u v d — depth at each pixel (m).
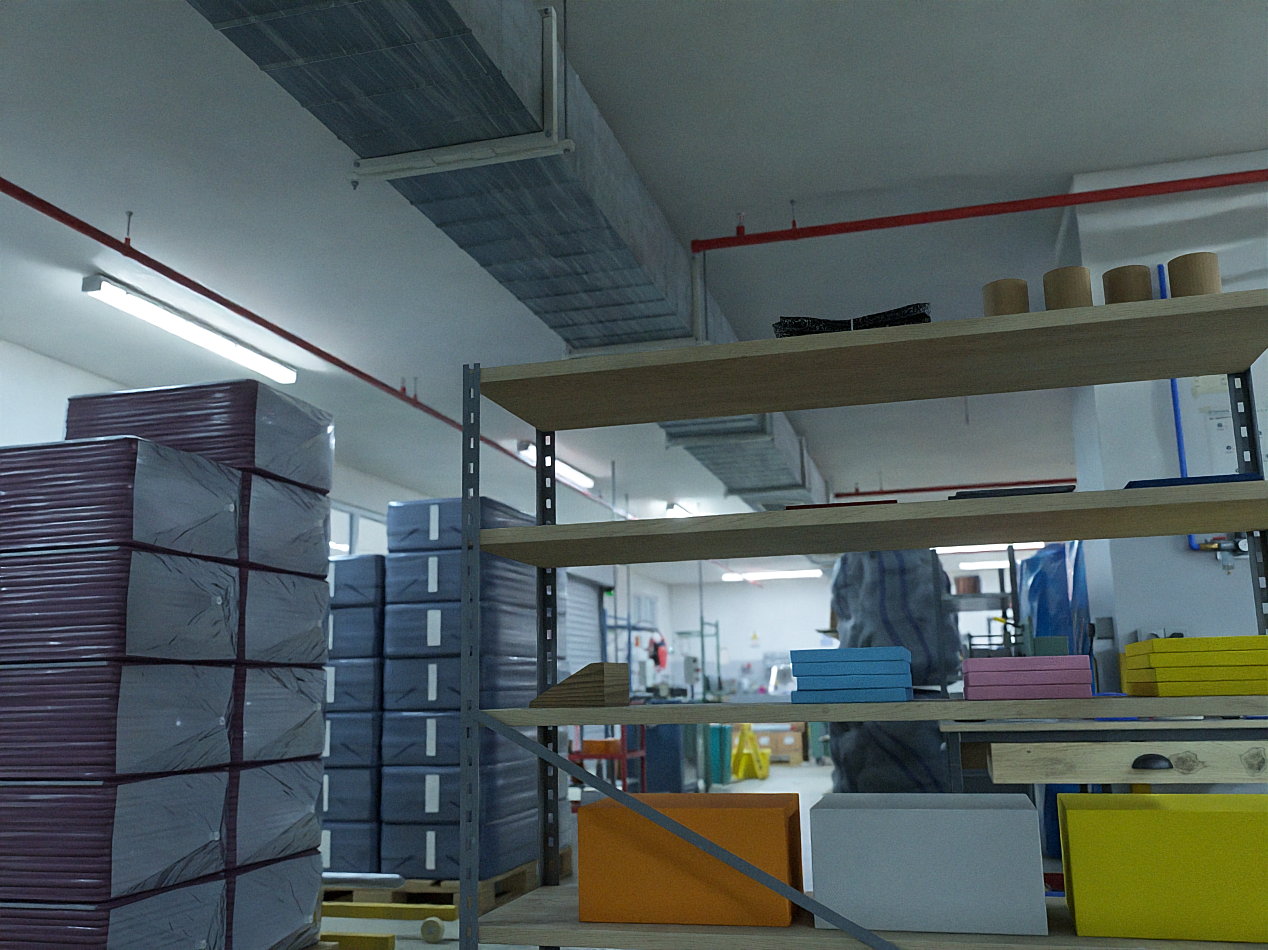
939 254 4.734
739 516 2.038
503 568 5.189
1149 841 1.837
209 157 3.752
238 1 2.278
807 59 3.247
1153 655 1.881
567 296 4.007
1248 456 3.708
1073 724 3.128
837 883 1.950
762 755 11.831
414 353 5.935
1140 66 3.322
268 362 5.876
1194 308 1.894
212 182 3.933
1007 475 9.765
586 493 9.300
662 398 2.370
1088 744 3.132
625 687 2.237
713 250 4.638
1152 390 3.823
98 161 3.762
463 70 2.547
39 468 2.990
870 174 3.983
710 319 4.877
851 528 2.052
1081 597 5.117
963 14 3.046
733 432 6.173
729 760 11.331
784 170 3.937
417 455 8.434
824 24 3.078
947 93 3.450
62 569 2.916
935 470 9.467
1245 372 2.268
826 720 1.936
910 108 3.534
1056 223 4.442
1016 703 1.861
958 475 9.714
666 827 1.971
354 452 8.284
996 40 3.172
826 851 1.964
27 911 2.767
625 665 2.246
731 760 11.435
